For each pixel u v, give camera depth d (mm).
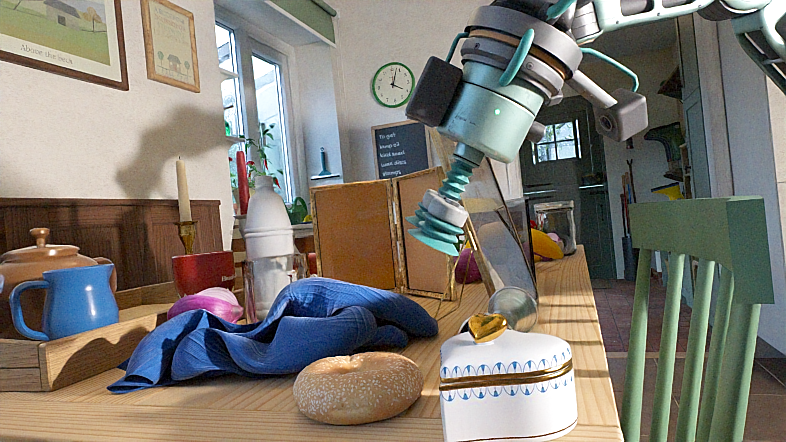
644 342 647
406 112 291
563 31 273
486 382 251
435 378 367
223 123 2091
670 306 578
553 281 782
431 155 3075
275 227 676
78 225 1390
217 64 2091
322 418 296
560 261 1051
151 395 398
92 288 544
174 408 359
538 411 249
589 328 468
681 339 2982
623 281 5289
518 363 249
